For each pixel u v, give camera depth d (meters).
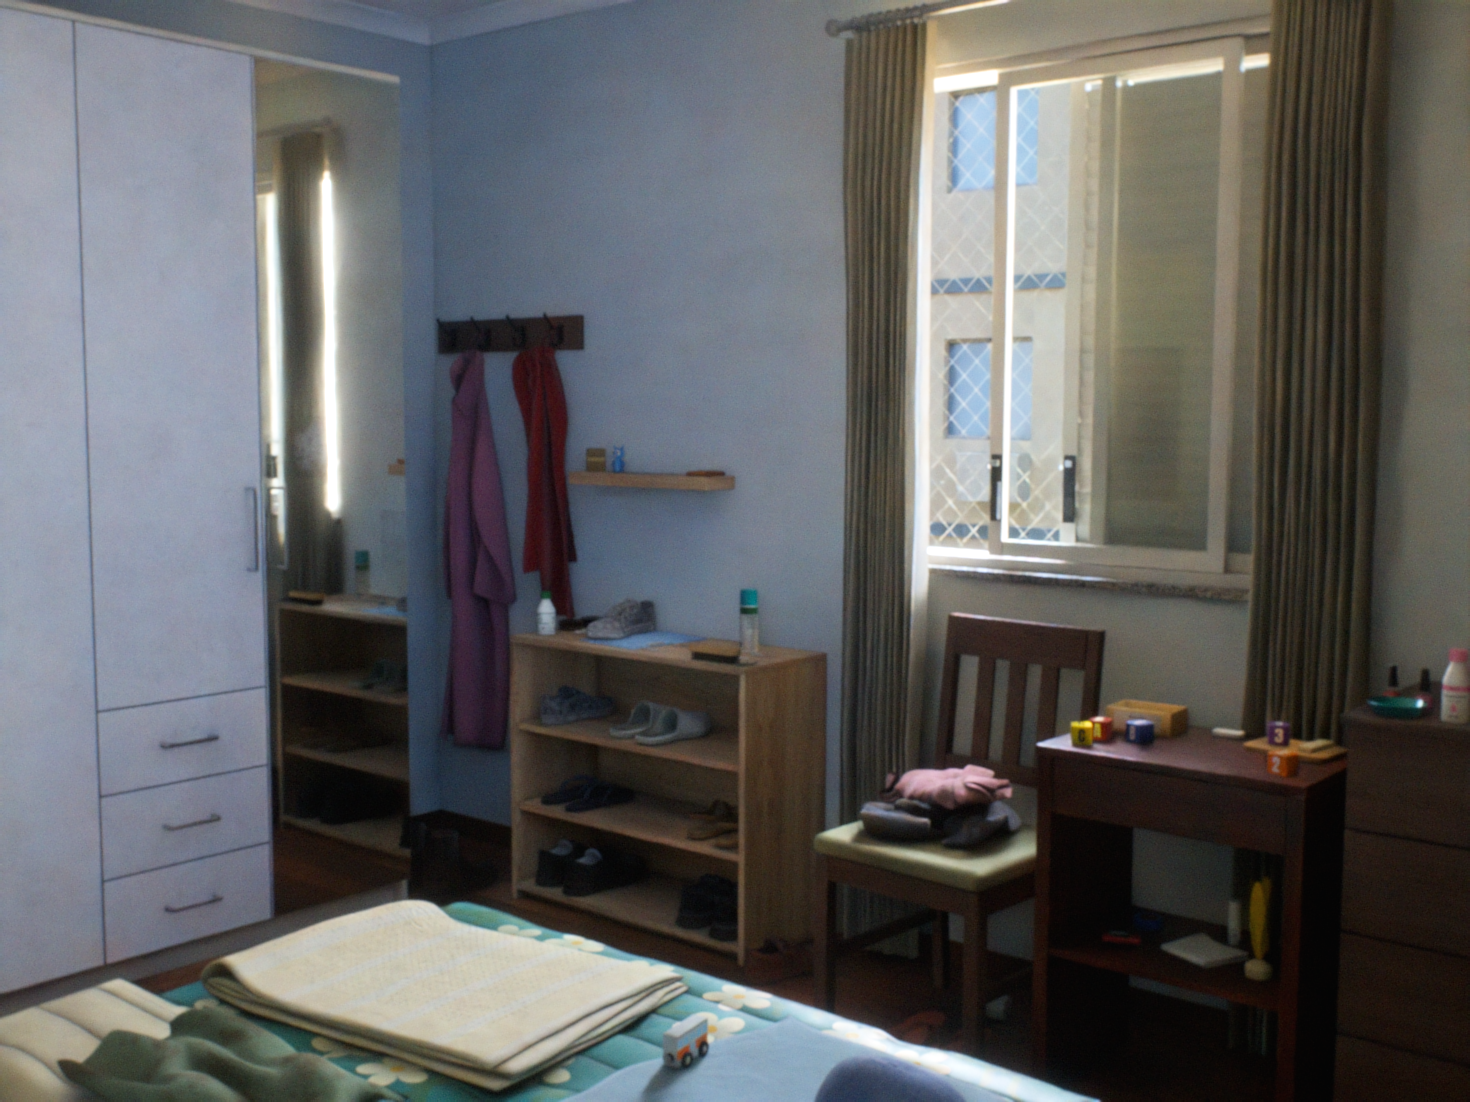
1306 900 2.862
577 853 4.515
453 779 5.155
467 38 4.865
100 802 3.679
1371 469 3.158
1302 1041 2.893
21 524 3.493
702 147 4.288
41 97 3.467
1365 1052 2.831
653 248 4.429
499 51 4.777
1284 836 2.854
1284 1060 2.880
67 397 3.555
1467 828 2.692
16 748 3.517
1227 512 3.443
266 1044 1.781
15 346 3.458
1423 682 2.855
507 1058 1.906
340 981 2.157
